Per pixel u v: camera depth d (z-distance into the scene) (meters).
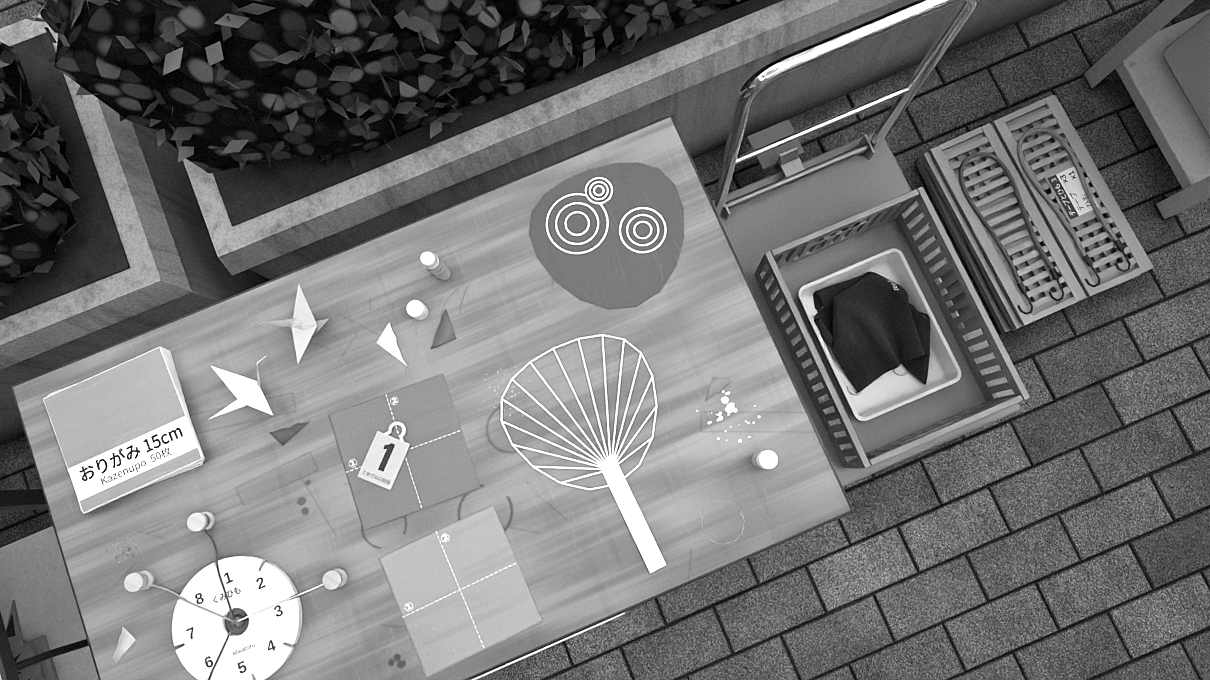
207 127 1.138
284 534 1.020
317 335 1.057
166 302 1.417
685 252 1.059
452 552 1.010
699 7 1.333
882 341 1.536
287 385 1.048
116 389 1.035
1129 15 1.830
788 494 1.009
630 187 1.073
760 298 1.606
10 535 1.728
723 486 1.013
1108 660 1.629
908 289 1.563
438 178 1.366
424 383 1.043
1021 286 1.654
